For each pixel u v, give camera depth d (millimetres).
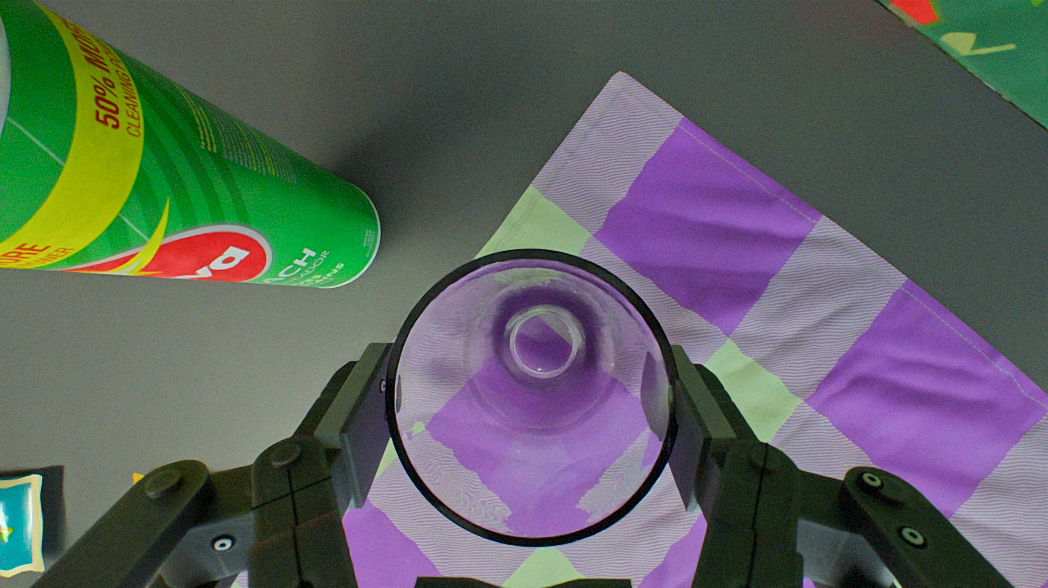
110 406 265
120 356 266
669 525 235
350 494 92
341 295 257
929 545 64
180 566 74
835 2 242
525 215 249
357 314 256
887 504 70
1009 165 231
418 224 255
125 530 66
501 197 252
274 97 266
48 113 88
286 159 173
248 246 156
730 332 233
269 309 260
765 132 242
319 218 190
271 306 260
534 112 253
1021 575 220
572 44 253
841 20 241
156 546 65
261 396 258
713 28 247
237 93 268
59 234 100
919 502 71
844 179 237
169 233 124
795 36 243
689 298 238
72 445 266
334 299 257
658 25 249
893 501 70
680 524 235
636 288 243
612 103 249
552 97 252
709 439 86
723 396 103
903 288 231
